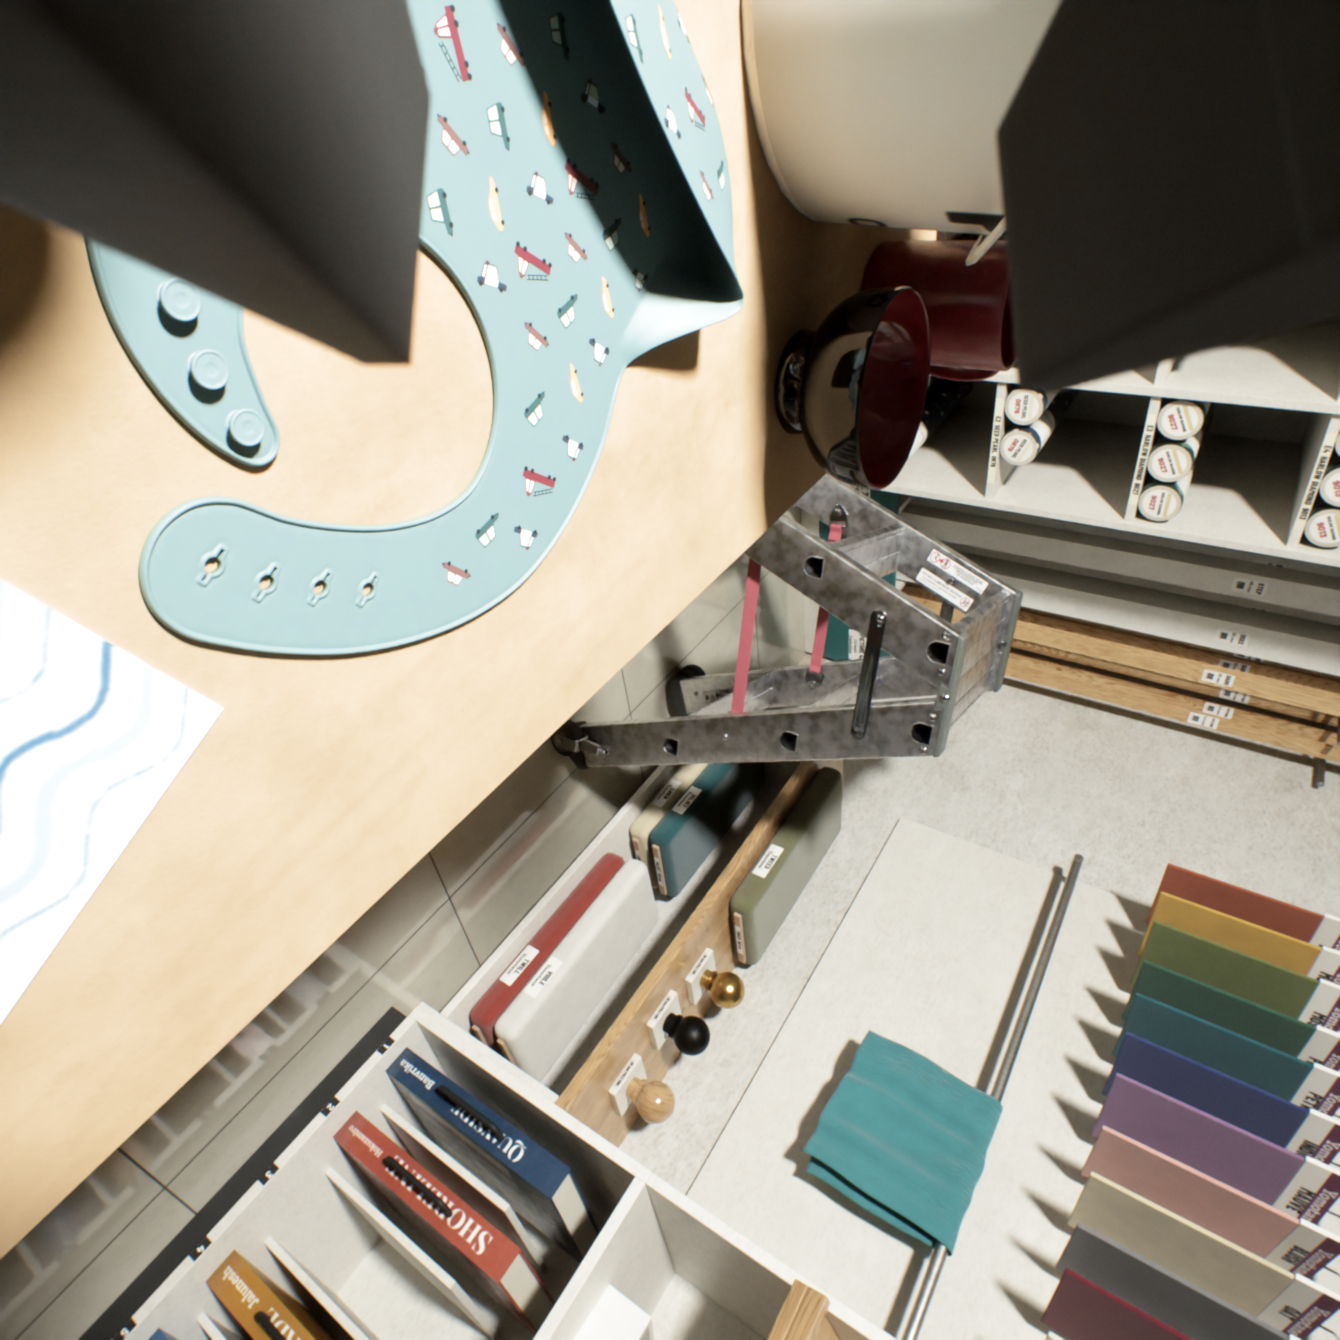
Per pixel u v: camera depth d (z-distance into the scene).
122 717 0.228
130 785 0.235
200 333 0.219
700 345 0.417
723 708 1.708
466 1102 1.350
